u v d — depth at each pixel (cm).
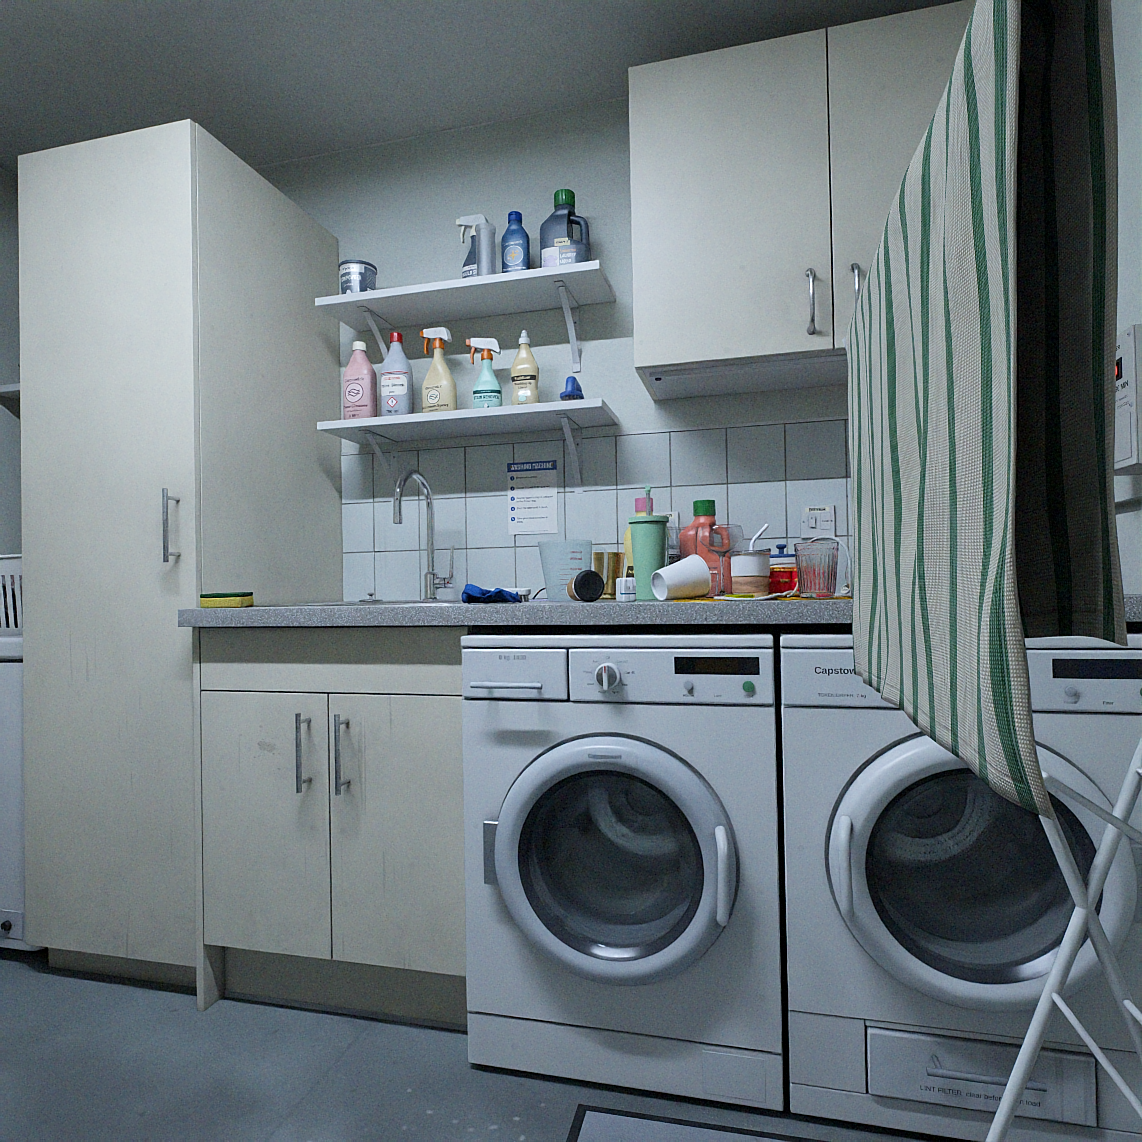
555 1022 135.4
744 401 193.0
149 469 167.7
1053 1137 114.5
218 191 173.7
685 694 128.7
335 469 219.4
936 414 36.8
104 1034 153.0
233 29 175.2
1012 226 26.3
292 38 178.4
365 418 196.3
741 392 192.4
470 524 211.9
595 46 182.9
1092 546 27.4
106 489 170.8
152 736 167.1
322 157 225.3
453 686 146.2
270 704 156.8
